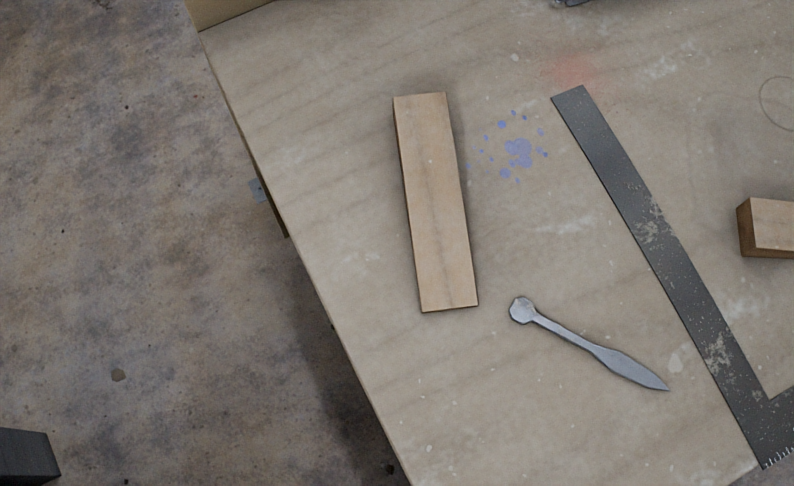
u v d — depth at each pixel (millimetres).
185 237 1539
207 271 1517
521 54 695
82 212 1554
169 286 1506
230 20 704
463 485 574
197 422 1422
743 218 632
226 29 700
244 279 1512
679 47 701
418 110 643
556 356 606
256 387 1445
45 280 1507
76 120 1623
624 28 706
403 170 633
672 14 713
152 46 1684
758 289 626
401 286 623
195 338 1474
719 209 648
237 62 689
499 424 589
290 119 670
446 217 626
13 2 1728
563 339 611
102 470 1390
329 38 698
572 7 713
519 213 645
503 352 607
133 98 1641
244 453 1406
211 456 1403
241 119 670
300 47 694
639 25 708
